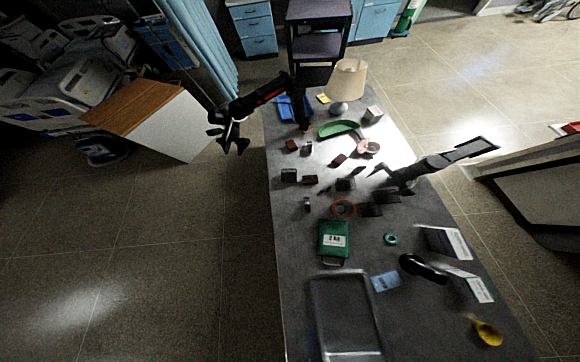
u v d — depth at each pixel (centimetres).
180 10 114.0
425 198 75.9
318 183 84.2
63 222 178.2
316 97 114.2
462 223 142.5
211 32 162.6
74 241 167.1
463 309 57.3
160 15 231.5
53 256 161.9
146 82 158.9
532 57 230.9
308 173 87.4
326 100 110.0
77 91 164.5
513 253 129.4
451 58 245.9
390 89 227.2
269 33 246.3
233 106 58.9
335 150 92.5
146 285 142.6
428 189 77.7
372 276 63.8
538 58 228.8
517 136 176.3
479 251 132.1
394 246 68.1
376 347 54.7
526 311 113.7
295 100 69.8
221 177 186.3
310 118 105.6
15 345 131.3
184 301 134.6
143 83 158.5
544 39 246.6
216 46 166.6
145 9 223.9
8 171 221.3
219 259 146.9
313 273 66.3
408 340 55.0
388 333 56.2
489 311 56.5
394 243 67.1
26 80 195.4
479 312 56.6
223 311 129.2
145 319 131.4
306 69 236.0
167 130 155.8
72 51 227.6
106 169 207.2
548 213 118.5
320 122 103.2
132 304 137.0
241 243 151.5
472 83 218.3
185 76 289.1
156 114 140.5
